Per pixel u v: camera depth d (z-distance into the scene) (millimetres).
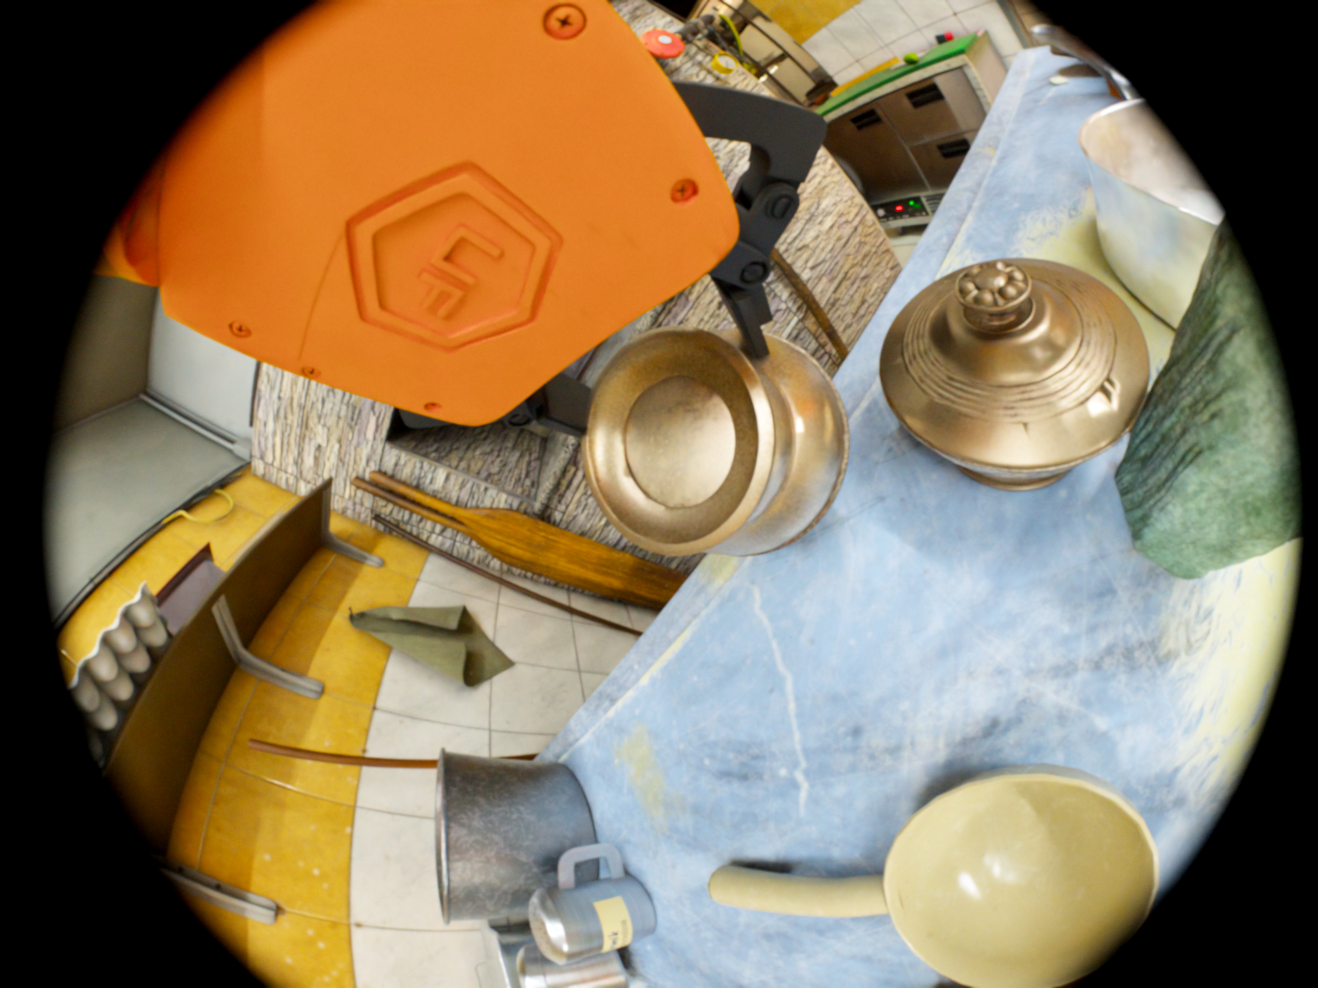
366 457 651
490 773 248
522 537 868
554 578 997
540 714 650
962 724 90
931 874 53
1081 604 65
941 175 612
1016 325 61
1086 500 72
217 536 300
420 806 309
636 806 219
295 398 475
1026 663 78
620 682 307
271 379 411
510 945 132
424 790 340
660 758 227
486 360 63
